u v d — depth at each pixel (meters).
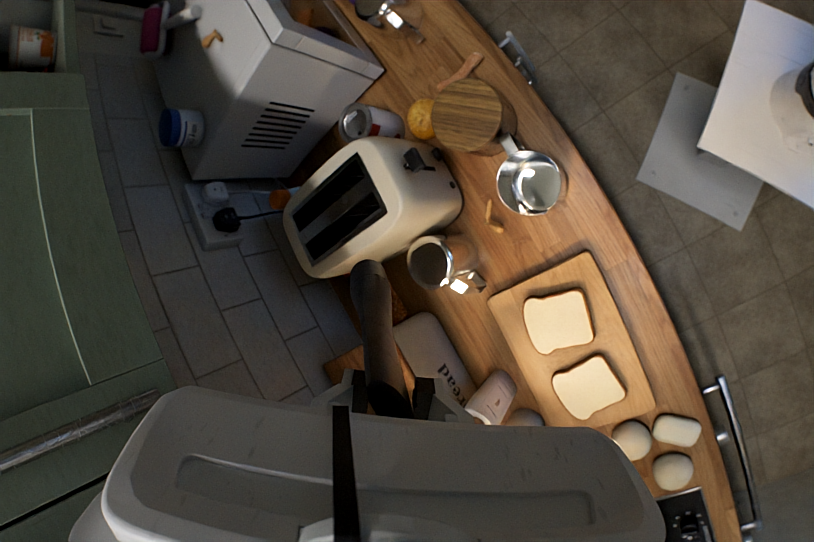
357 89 0.630
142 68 0.681
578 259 0.511
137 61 0.676
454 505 0.102
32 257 0.191
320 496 0.100
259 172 0.723
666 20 0.905
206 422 0.117
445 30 0.543
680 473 0.451
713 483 0.451
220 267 0.646
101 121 0.556
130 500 0.078
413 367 0.577
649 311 0.479
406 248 0.651
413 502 0.102
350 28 0.607
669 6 0.880
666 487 0.467
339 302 0.833
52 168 0.216
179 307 0.551
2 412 0.142
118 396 0.200
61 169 0.223
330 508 0.096
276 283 0.730
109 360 0.206
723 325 1.055
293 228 0.588
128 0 1.705
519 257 0.580
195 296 0.583
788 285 0.883
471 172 0.590
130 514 0.074
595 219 0.498
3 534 0.108
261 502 0.093
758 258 0.937
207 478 0.097
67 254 0.208
